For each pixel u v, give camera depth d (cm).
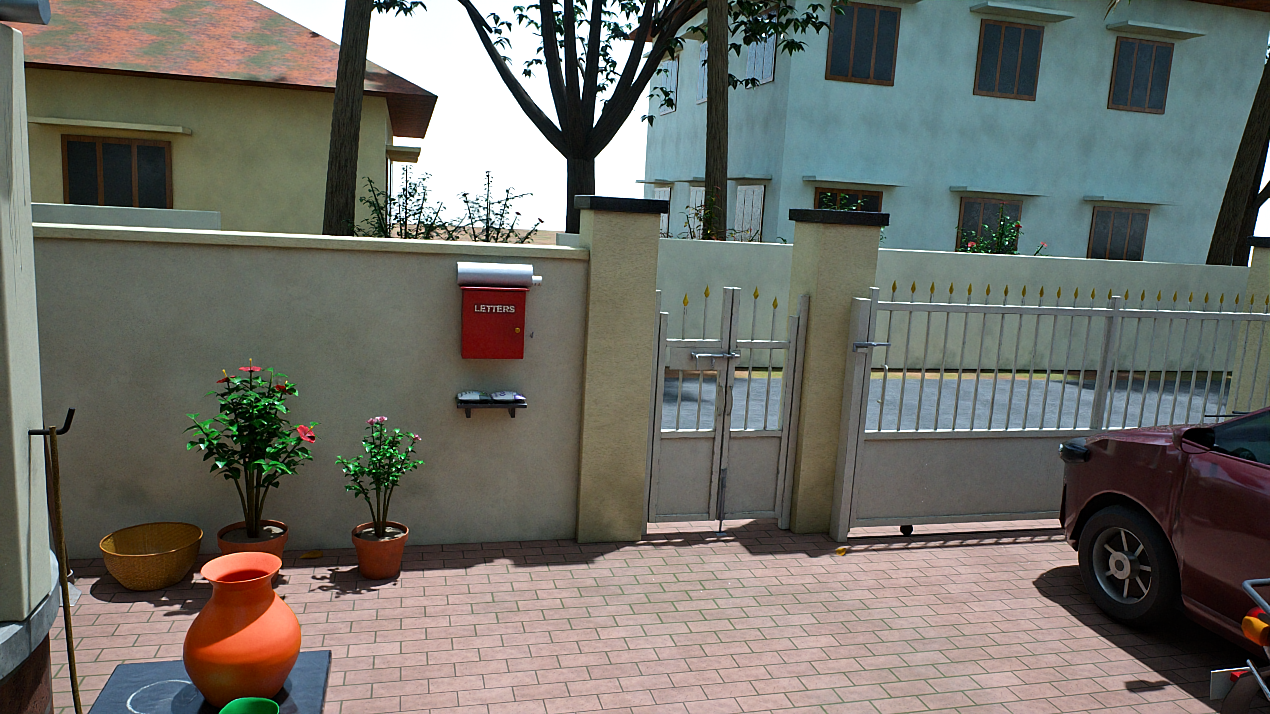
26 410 176.3
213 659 196.9
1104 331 510.6
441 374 436.0
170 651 332.6
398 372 430.6
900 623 390.8
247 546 378.1
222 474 418.0
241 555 214.0
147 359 401.3
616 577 422.4
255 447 390.4
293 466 425.6
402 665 332.3
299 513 430.1
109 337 395.8
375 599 385.1
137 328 398.0
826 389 482.7
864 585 429.4
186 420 409.9
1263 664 371.3
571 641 358.0
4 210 165.3
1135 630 396.8
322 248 409.6
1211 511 352.4
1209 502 353.5
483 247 427.6
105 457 403.8
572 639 359.7
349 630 356.5
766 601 405.4
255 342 411.7
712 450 481.9
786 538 486.2
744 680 335.6
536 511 460.6
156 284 396.9
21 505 174.6
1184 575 365.9
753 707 317.5
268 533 396.8
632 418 457.2
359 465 396.3
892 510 495.2
